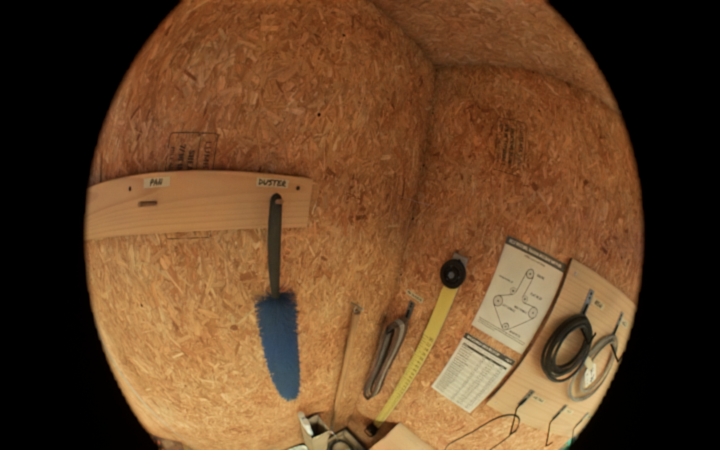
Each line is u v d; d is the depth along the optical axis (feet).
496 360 1.243
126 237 0.283
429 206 1.898
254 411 1.225
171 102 0.330
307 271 1.304
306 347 1.526
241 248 0.912
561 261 0.839
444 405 1.630
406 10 0.786
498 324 1.293
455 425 1.433
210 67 0.412
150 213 0.401
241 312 0.993
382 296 2.158
